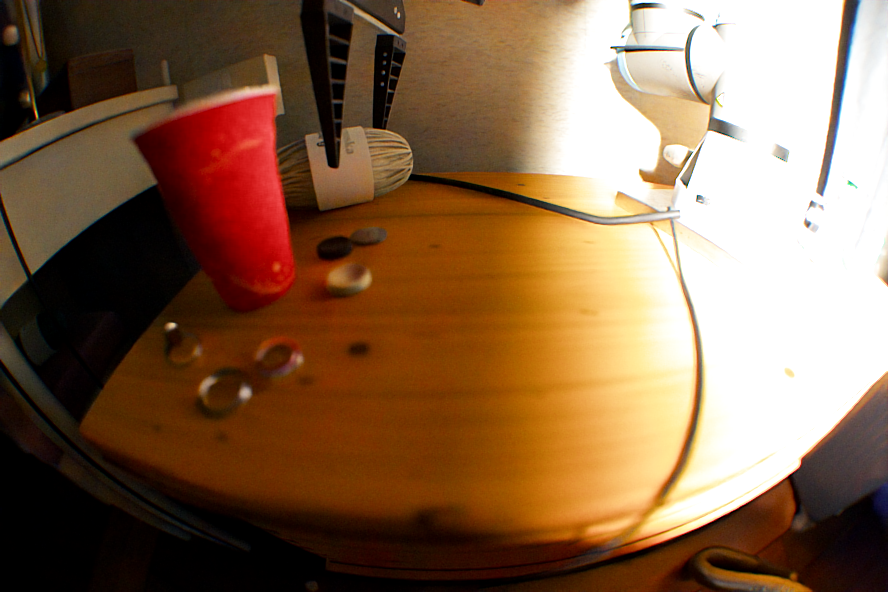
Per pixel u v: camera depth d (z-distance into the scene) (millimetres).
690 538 385
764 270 144
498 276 173
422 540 90
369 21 188
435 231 225
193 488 80
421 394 112
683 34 158
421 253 198
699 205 197
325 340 137
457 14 281
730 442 78
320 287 173
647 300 150
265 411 106
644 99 323
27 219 116
